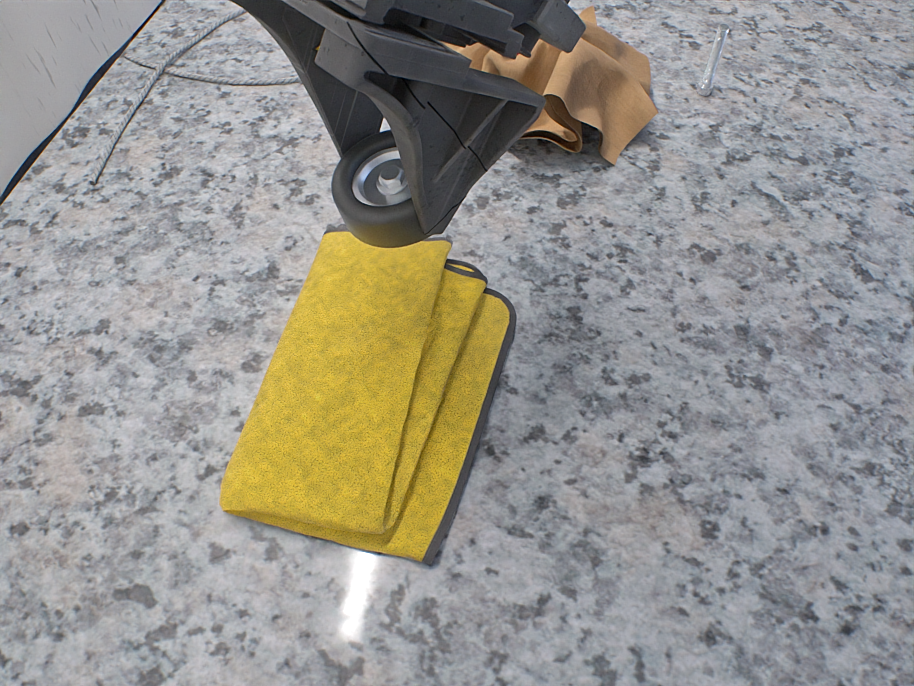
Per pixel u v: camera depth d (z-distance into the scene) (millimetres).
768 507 334
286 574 323
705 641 300
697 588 314
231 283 425
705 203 453
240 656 302
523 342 394
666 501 338
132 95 540
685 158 478
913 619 301
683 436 358
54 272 435
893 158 474
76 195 476
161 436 366
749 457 350
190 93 538
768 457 349
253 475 332
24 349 402
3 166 479
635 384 376
